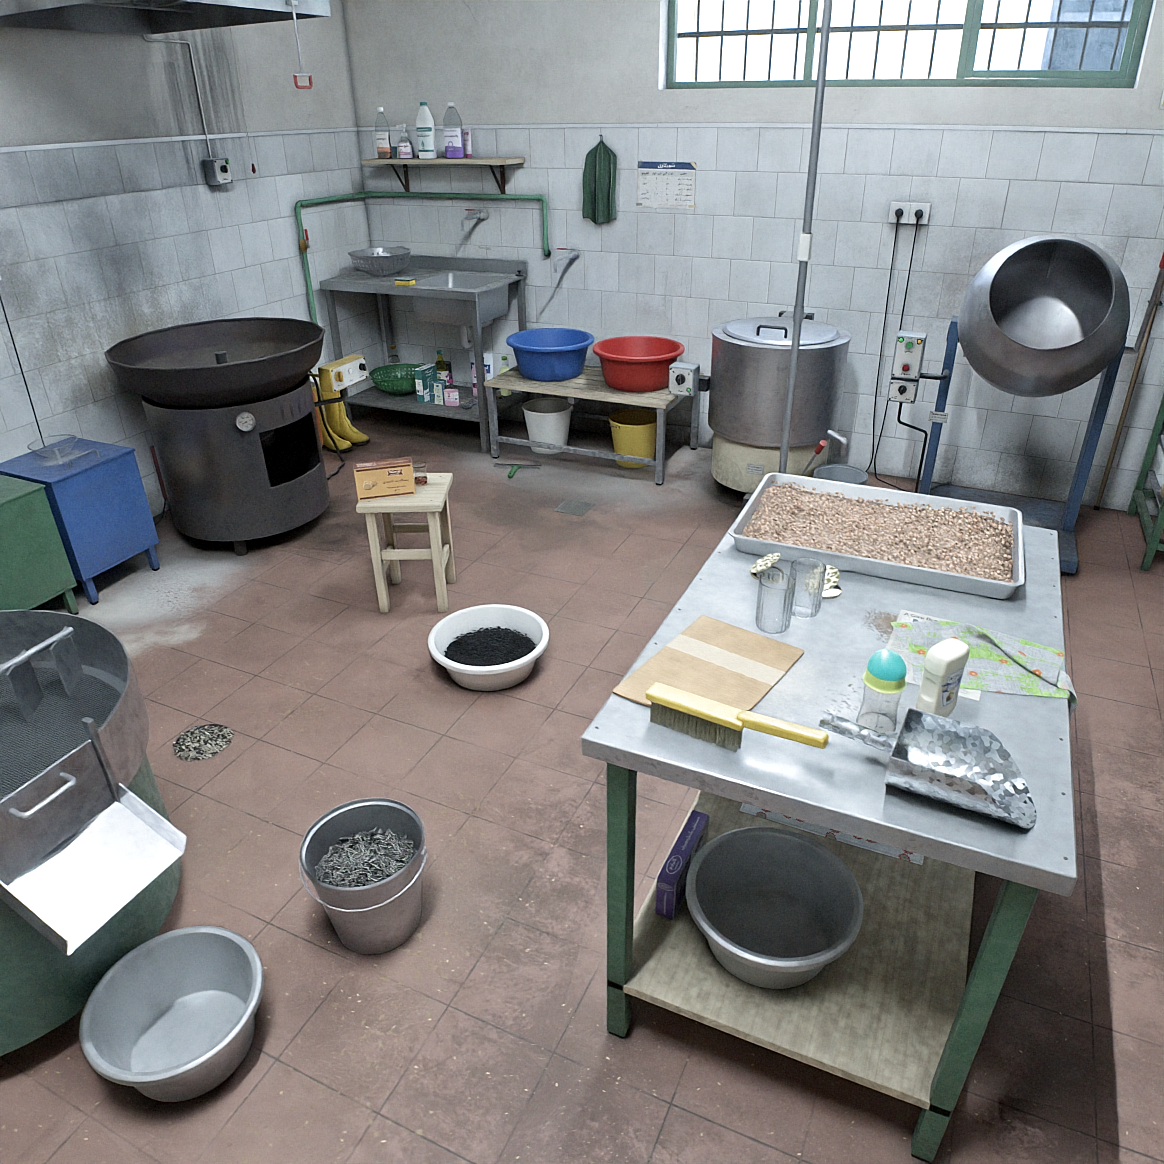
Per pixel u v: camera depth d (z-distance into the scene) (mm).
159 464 3497
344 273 4822
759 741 1293
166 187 3674
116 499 3227
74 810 1521
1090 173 3371
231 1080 1627
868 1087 1602
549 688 2749
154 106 3537
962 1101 1572
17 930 1495
